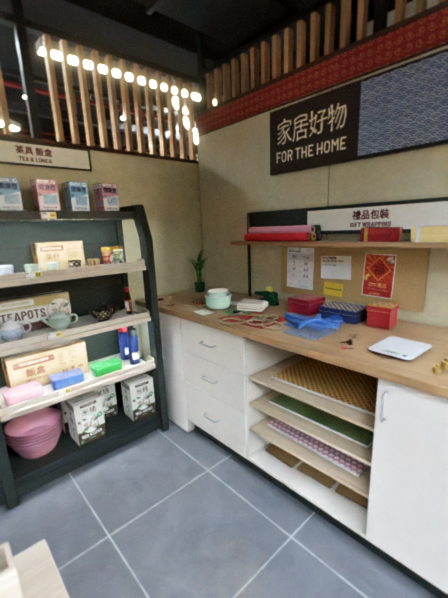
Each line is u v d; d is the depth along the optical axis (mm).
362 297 1897
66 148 2053
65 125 5688
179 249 2752
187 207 2745
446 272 1576
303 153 1984
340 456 1598
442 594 1248
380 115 1634
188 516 1663
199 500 1758
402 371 1158
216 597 1293
